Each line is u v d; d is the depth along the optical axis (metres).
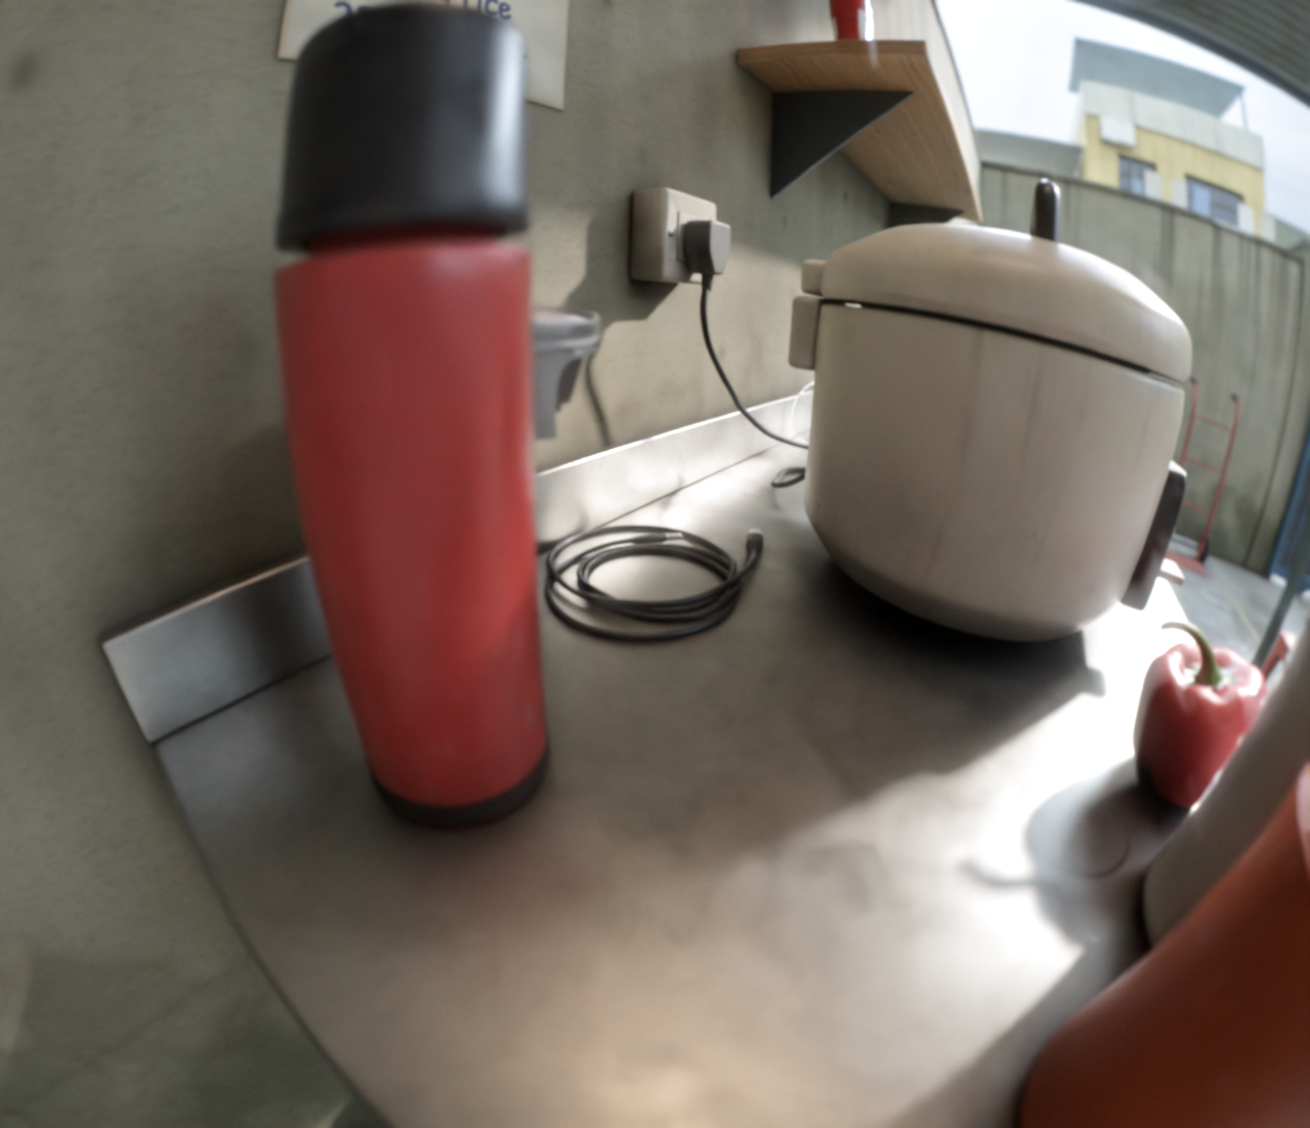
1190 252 2.014
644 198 0.378
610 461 0.440
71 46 0.078
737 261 0.538
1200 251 1.955
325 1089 0.352
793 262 0.649
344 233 0.115
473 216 0.116
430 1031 0.117
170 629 0.203
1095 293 0.182
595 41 0.297
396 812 0.195
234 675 0.236
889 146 0.609
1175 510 0.236
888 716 0.253
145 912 0.207
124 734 0.198
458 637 0.158
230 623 0.229
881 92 0.426
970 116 2.038
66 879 0.163
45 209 0.109
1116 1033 0.061
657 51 0.345
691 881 0.175
